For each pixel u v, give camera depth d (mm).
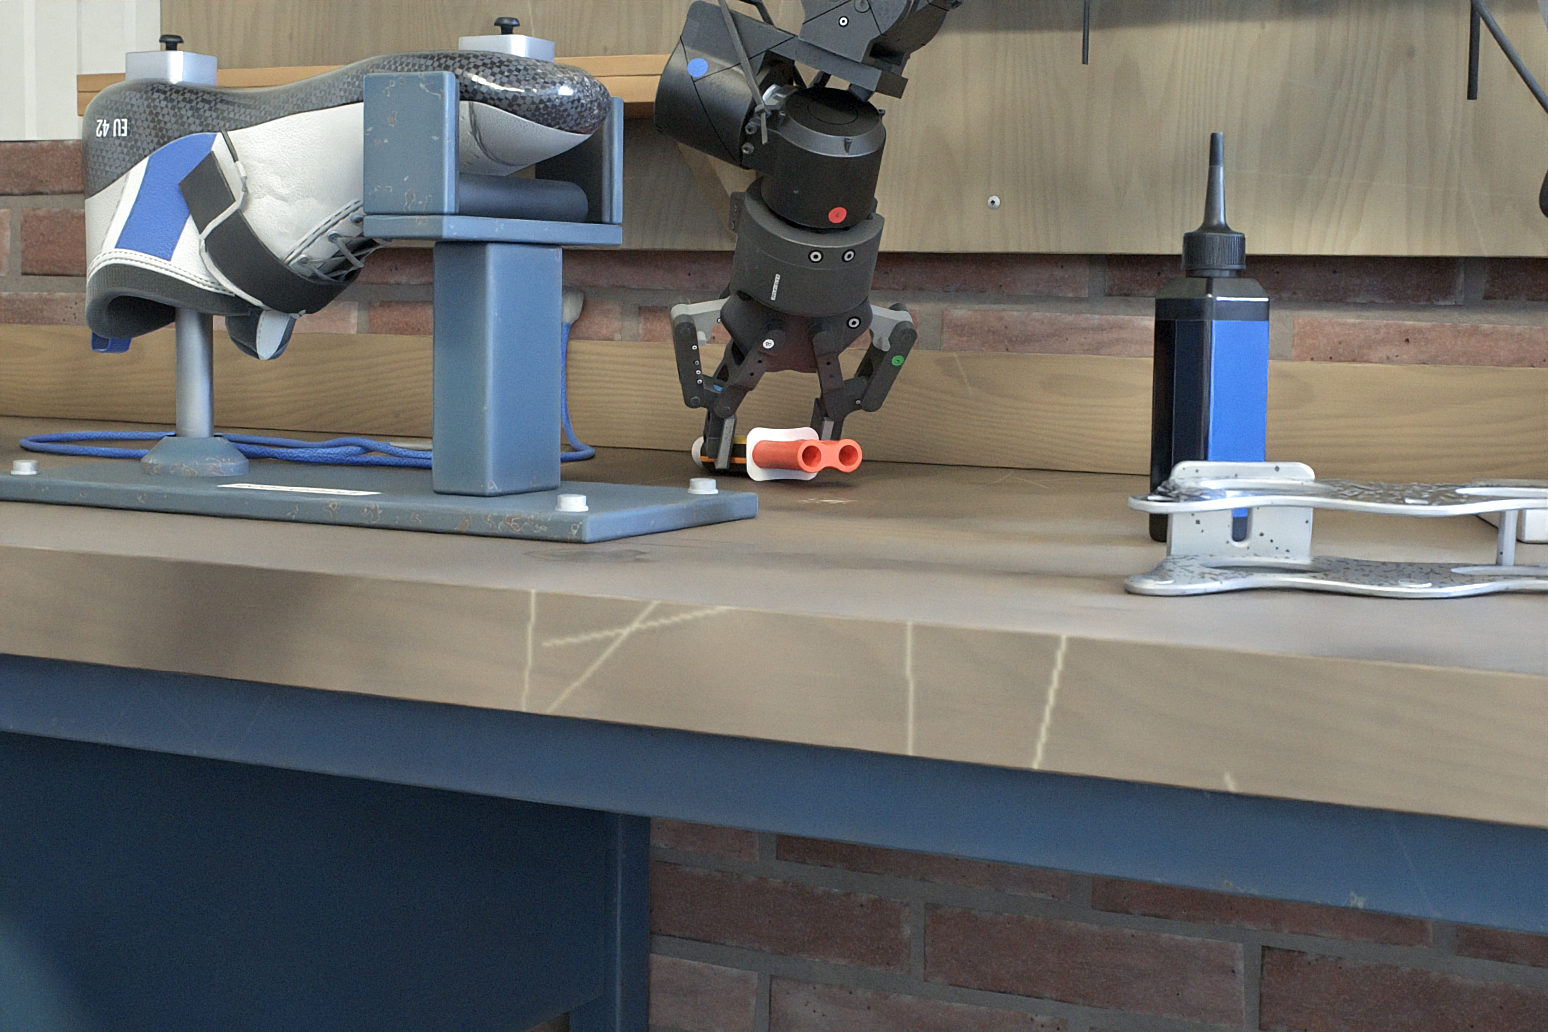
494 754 917
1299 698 737
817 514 1166
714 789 874
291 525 1071
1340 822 769
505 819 1513
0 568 981
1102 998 1513
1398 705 723
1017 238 1464
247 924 1301
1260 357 1042
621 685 849
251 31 1720
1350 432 1391
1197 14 1403
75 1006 1190
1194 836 791
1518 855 744
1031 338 1501
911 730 798
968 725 789
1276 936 1460
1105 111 1432
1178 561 913
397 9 1661
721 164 1502
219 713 978
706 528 1089
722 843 1631
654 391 1602
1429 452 1371
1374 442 1385
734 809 871
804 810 858
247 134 1132
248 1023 1306
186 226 1145
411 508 1052
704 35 1259
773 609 820
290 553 961
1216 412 1032
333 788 1360
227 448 1194
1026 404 1482
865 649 804
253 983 1308
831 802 852
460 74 1053
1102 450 1461
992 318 1512
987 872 1543
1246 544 928
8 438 1614
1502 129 1328
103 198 1169
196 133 1147
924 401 1513
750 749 866
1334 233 1375
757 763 865
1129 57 1423
